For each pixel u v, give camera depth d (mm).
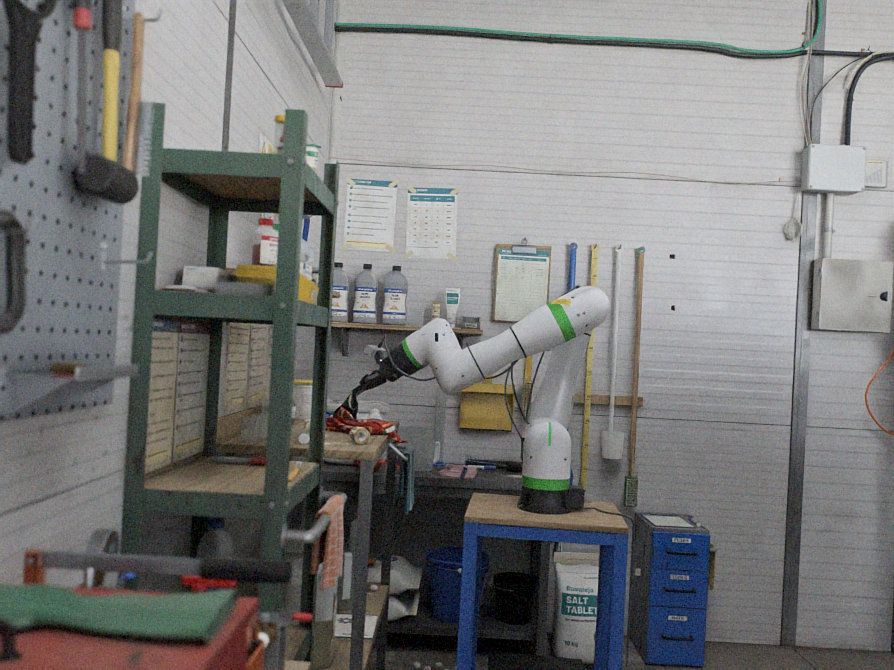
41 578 1077
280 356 1487
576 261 3450
